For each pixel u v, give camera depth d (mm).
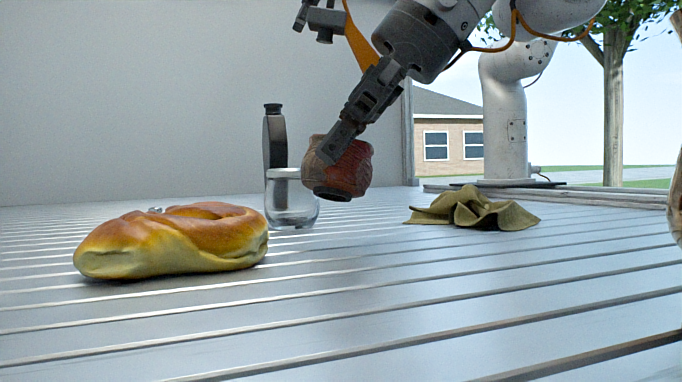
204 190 1456
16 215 984
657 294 303
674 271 350
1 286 367
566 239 504
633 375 187
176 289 348
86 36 1325
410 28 460
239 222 407
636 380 183
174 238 381
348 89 1612
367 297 312
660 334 230
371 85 433
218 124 1464
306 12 996
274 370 213
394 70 431
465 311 277
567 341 226
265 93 1512
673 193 223
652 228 557
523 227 591
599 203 831
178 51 1415
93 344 240
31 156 1288
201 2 1433
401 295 314
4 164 1265
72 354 231
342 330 252
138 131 1383
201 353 226
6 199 1270
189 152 1437
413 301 300
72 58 1315
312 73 1565
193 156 1441
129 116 1373
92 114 1338
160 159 1408
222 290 340
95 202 1316
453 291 320
